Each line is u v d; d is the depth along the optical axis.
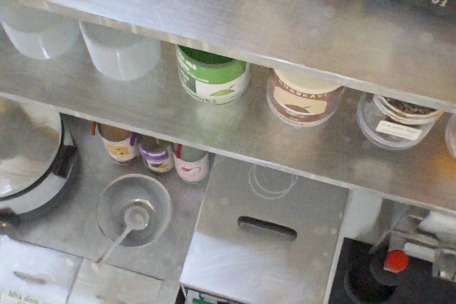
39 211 1.520
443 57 0.681
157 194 1.550
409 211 1.090
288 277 1.056
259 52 0.683
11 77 1.004
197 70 0.898
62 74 1.005
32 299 1.502
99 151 1.614
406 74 0.675
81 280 1.515
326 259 1.064
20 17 1.035
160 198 1.549
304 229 1.079
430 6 0.684
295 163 0.962
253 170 1.110
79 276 1.518
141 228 1.541
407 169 0.959
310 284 1.052
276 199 1.094
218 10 0.698
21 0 0.713
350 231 1.457
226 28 0.691
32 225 1.559
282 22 0.693
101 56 1.014
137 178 1.534
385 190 0.950
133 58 1.013
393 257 1.133
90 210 1.569
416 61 0.679
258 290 1.050
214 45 0.687
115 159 1.562
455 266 1.236
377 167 0.960
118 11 0.697
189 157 1.609
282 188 1.100
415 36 0.688
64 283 1.513
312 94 0.873
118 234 1.537
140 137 1.509
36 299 1.502
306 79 0.860
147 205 1.570
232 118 0.984
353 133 0.976
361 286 1.351
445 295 1.412
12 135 1.370
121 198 1.563
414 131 0.887
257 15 0.696
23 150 1.363
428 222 1.233
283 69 0.694
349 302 1.407
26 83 1.001
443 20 0.694
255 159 0.965
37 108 1.396
